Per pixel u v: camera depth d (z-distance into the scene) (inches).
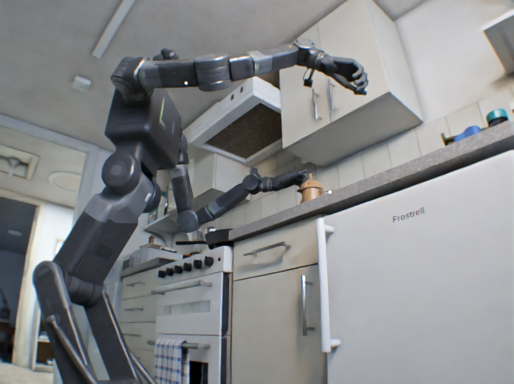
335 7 66.19
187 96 93.61
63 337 32.94
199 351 50.86
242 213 92.44
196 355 51.20
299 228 43.46
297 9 67.14
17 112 96.63
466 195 27.40
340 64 38.53
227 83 36.86
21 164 138.77
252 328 45.15
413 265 29.70
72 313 35.61
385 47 57.23
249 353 44.27
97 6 64.70
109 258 44.99
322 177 73.67
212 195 88.51
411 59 62.81
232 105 72.26
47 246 158.12
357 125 59.69
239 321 47.53
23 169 138.94
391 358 28.67
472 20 53.51
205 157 91.23
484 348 22.82
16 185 146.98
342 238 36.76
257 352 43.21
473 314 24.34
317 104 63.01
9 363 133.95
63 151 119.65
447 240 27.80
